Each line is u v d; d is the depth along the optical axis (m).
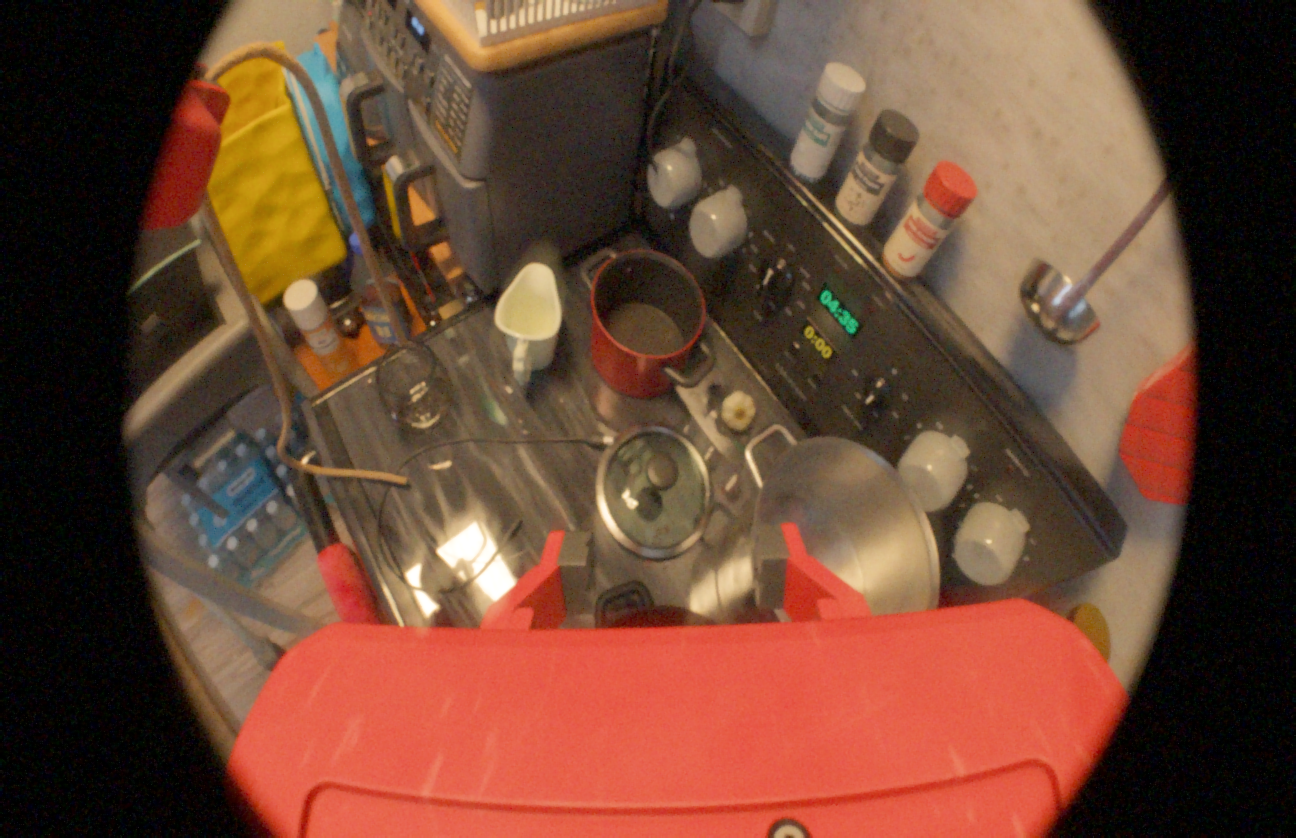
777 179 0.574
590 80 0.553
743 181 0.618
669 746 0.087
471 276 0.675
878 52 0.484
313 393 0.966
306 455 0.621
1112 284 0.394
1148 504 0.429
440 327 0.678
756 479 0.529
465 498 0.583
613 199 0.734
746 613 0.513
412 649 0.106
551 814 0.079
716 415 0.703
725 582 0.562
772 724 0.089
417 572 0.535
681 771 0.083
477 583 0.543
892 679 0.095
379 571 0.524
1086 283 0.359
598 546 0.588
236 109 0.847
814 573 0.135
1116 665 0.515
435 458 0.597
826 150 0.522
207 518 1.105
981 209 0.471
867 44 0.490
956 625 0.105
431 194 0.659
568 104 0.555
